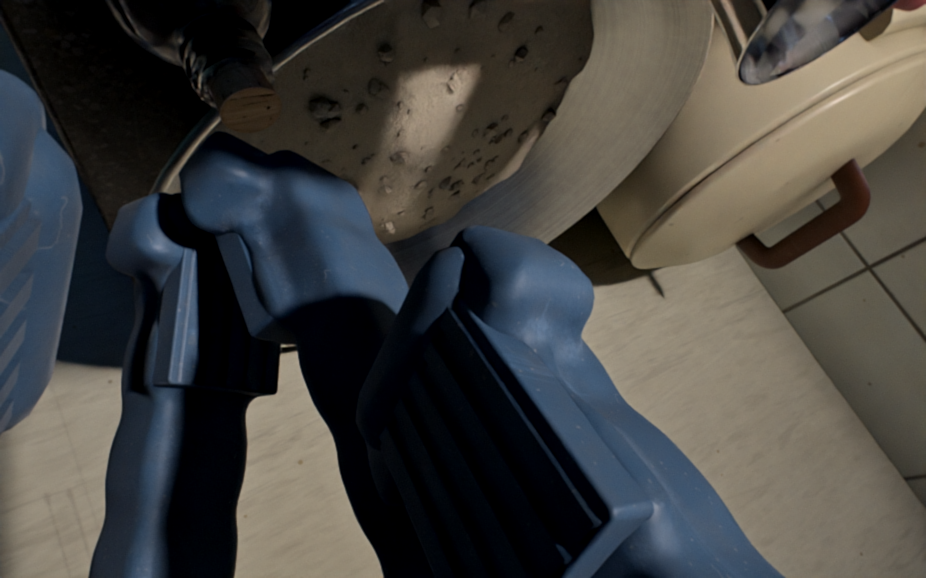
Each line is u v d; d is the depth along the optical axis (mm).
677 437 555
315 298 97
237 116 143
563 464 51
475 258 65
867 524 578
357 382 88
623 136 403
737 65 138
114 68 233
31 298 50
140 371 118
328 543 430
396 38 265
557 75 351
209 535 118
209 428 121
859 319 593
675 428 558
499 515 56
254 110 144
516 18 290
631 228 460
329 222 103
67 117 244
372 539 81
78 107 242
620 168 423
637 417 65
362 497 82
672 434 554
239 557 411
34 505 391
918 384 569
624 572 51
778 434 591
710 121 387
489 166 397
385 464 75
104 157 270
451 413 65
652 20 307
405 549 78
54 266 50
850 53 366
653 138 394
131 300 459
